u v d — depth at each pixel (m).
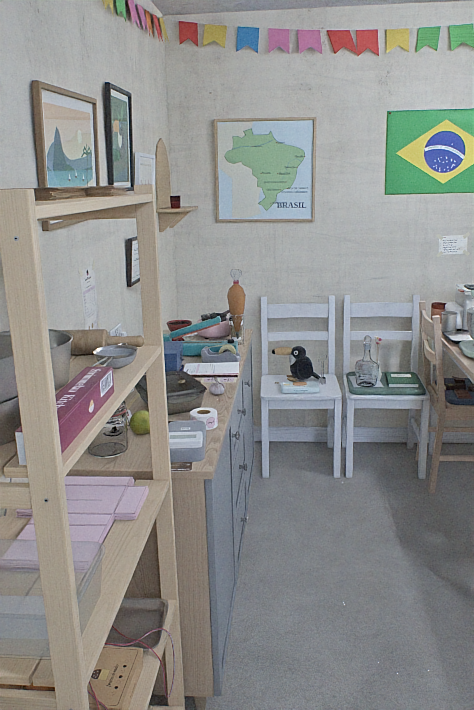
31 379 0.804
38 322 0.783
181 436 1.698
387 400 3.214
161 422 1.540
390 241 3.472
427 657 2.074
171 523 1.609
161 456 1.563
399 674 2.007
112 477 1.565
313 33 3.222
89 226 2.098
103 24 2.252
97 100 2.184
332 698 1.921
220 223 3.528
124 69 2.531
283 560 2.631
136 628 1.559
